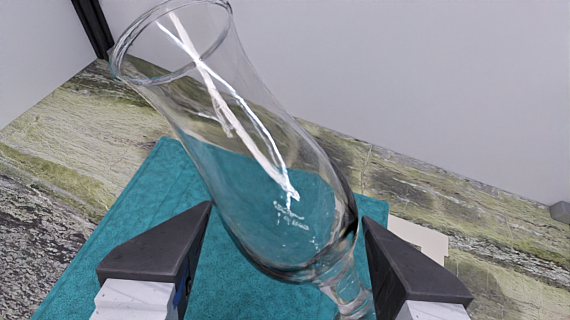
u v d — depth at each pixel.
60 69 0.524
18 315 0.331
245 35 0.472
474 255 0.456
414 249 0.136
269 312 0.365
